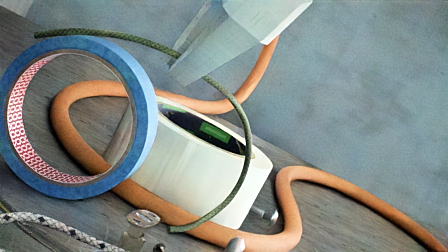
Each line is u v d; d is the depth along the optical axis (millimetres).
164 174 743
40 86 904
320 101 1851
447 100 1850
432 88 1846
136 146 632
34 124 782
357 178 1877
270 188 979
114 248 525
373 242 982
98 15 1824
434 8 1820
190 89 1848
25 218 527
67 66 1039
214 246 722
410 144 1865
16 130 655
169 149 741
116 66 629
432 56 1836
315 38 1831
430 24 1825
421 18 1823
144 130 630
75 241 597
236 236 726
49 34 646
